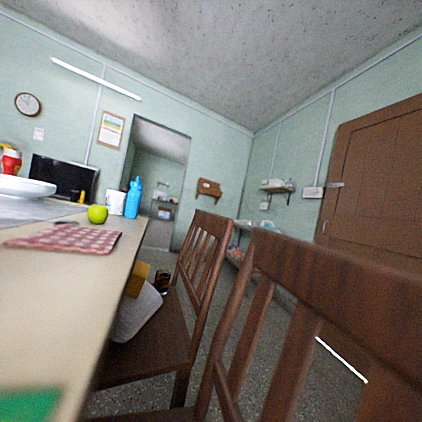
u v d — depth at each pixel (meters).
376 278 0.142
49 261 0.231
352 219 1.250
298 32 1.338
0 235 0.271
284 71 1.700
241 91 2.115
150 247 2.564
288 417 0.180
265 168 2.491
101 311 0.165
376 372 0.134
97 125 2.130
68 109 2.010
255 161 2.799
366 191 1.205
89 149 2.118
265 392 0.803
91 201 2.168
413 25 1.132
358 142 1.316
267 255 0.279
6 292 0.159
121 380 0.360
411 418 0.113
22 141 1.882
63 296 0.172
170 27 1.552
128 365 0.388
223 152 2.808
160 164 6.545
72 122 2.034
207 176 2.734
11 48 1.795
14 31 1.794
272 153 2.397
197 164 2.657
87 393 0.101
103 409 0.597
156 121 2.384
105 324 0.151
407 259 0.956
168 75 2.159
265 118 2.536
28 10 1.746
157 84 2.352
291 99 2.039
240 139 2.910
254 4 1.234
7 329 0.125
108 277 0.228
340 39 1.313
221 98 2.339
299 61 1.562
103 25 1.701
